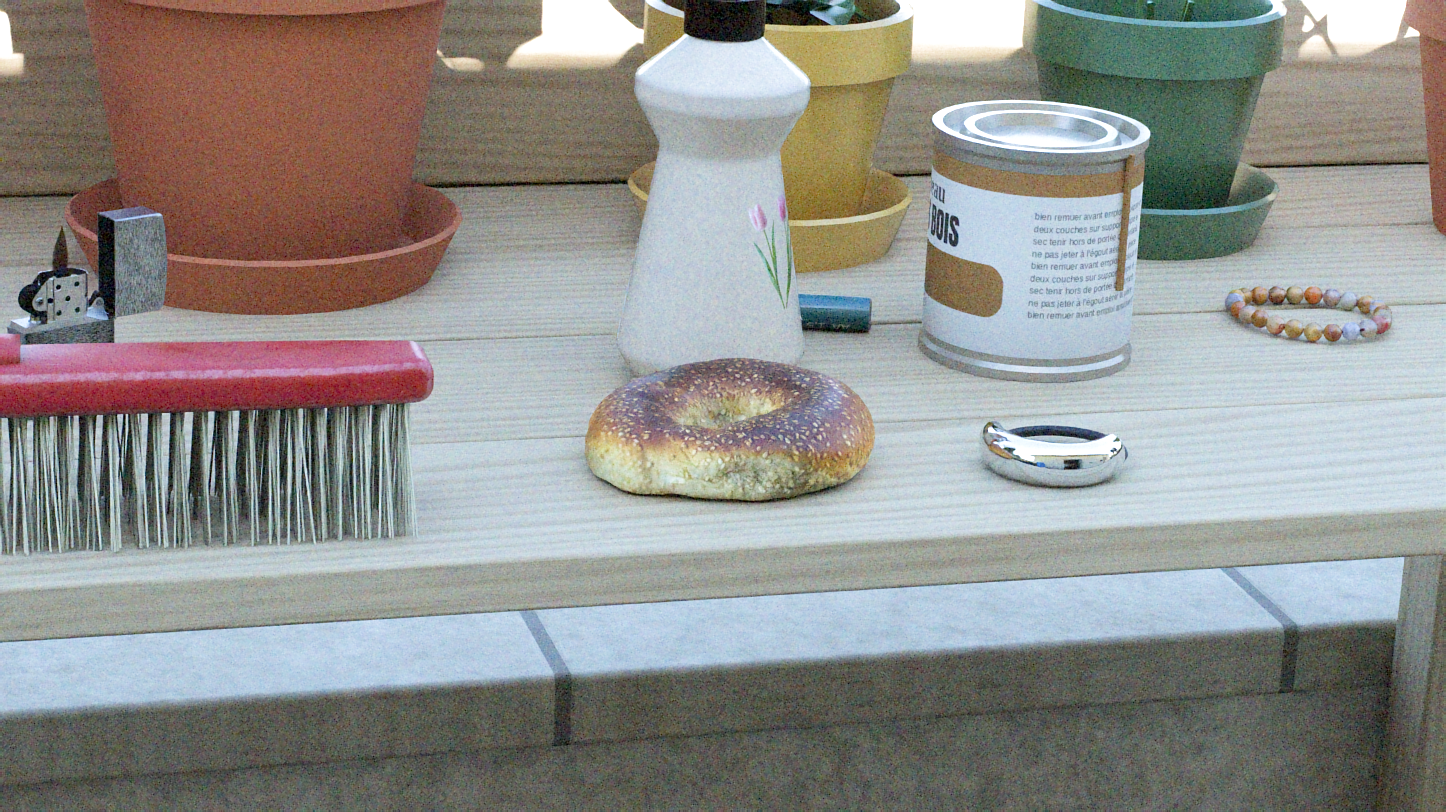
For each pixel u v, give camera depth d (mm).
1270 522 1228
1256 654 1829
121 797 1680
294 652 1724
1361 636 1845
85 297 1261
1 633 1101
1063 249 1349
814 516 1200
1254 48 1529
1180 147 1540
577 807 1755
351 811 1718
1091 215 1348
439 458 1237
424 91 1427
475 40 1583
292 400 1139
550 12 1590
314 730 1683
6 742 1638
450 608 1144
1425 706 1814
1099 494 1239
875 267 1510
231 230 1394
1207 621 1832
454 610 1145
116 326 1367
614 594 1161
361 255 1392
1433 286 1530
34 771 1646
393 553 1144
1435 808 1834
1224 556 1226
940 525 1198
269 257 1400
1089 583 1877
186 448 1234
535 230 1539
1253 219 1559
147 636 1733
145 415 1266
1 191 1541
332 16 1360
